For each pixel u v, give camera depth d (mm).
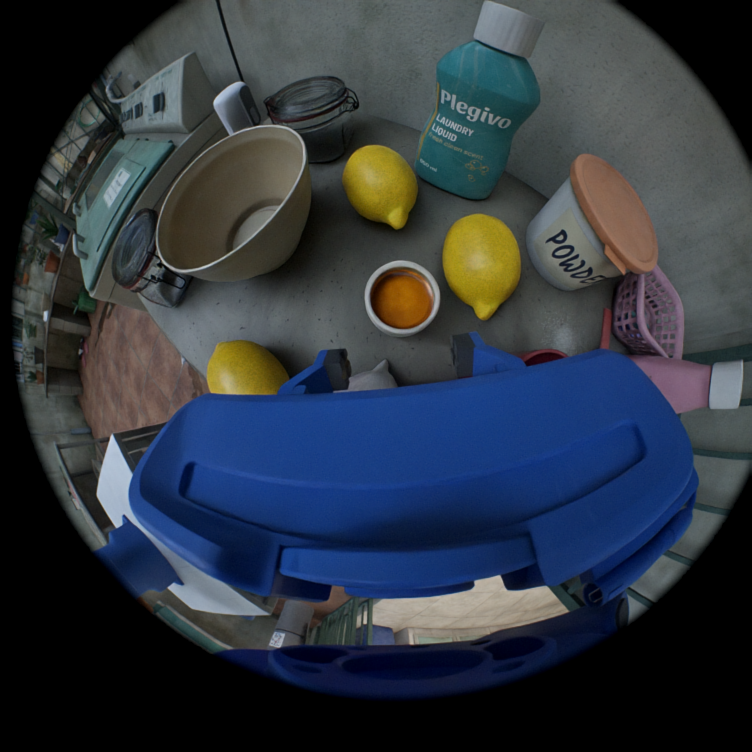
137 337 903
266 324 232
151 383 869
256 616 442
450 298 247
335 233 253
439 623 651
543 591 703
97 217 177
